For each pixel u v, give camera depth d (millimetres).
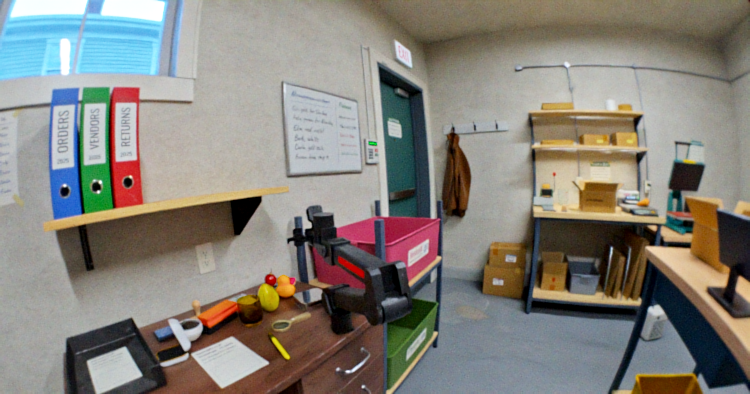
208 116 956
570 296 1737
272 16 1127
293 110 1287
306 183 1407
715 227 313
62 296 549
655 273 602
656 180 1440
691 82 889
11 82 331
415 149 2750
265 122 1178
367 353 820
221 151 1019
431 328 1628
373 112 1877
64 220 429
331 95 1501
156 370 487
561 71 1872
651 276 615
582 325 1560
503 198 2526
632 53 1302
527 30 1959
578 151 1938
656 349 933
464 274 2901
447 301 2439
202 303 975
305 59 1336
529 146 2263
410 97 2665
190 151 914
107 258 686
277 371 595
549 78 1972
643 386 572
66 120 409
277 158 1249
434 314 1633
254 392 517
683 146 1150
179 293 899
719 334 152
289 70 1257
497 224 2607
